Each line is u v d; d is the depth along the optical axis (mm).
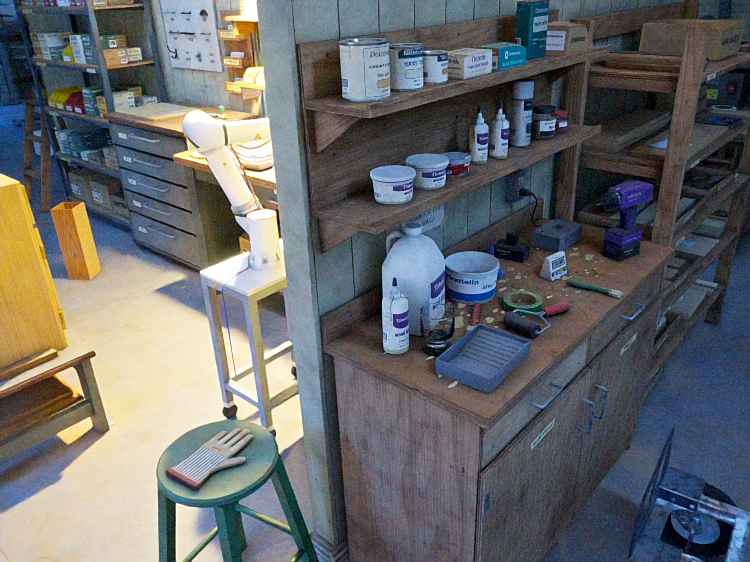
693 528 2050
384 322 1612
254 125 2332
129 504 2412
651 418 2760
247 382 3113
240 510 2031
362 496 1871
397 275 1658
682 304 3084
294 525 1884
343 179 1583
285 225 1599
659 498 2038
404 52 1443
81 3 4309
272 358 2949
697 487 2014
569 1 2230
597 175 2848
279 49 1386
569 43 1951
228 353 3360
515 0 1971
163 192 4142
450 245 2072
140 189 4341
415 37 1643
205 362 3289
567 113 2146
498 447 1549
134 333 3587
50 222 5323
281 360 3281
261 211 2541
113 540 2258
